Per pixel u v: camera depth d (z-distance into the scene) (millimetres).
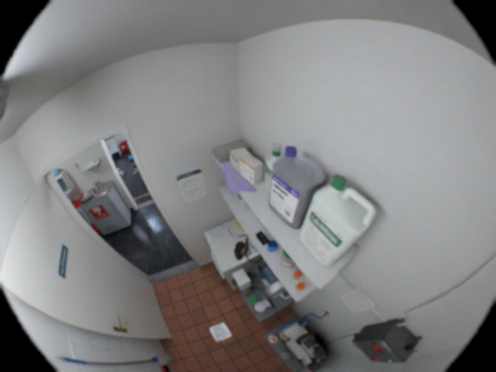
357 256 534
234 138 1186
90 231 915
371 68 270
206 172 1226
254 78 771
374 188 411
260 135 947
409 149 268
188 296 1619
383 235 404
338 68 363
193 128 972
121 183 2372
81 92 409
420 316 187
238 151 950
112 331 430
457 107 93
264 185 834
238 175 889
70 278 380
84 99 446
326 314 810
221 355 1011
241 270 1210
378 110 315
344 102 406
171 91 755
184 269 1936
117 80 526
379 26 166
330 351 882
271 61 602
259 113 868
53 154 420
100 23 98
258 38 588
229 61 813
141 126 769
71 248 532
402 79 207
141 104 697
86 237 785
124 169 4143
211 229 1563
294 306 1403
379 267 427
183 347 1026
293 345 896
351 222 340
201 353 1001
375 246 442
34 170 311
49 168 420
